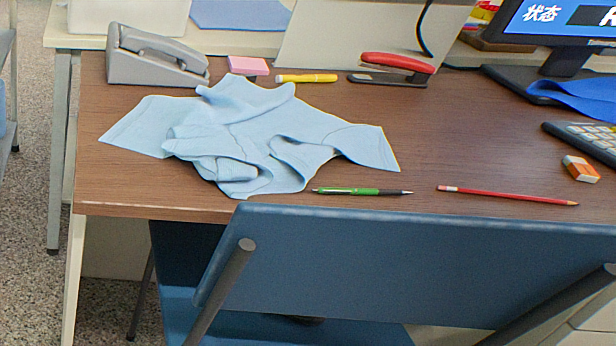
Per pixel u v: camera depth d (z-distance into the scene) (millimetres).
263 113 841
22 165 2086
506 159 747
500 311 627
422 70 939
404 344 828
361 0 941
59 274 1567
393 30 971
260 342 826
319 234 545
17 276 1556
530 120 856
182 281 937
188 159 697
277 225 540
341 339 834
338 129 760
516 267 558
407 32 971
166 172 701
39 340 1359
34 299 1480
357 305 646
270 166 696
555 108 897
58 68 1206
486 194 663
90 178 685
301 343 826
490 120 853
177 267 968
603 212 642
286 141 763
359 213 521
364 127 769
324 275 602
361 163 724
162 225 1073
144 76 931
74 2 1107
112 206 642
